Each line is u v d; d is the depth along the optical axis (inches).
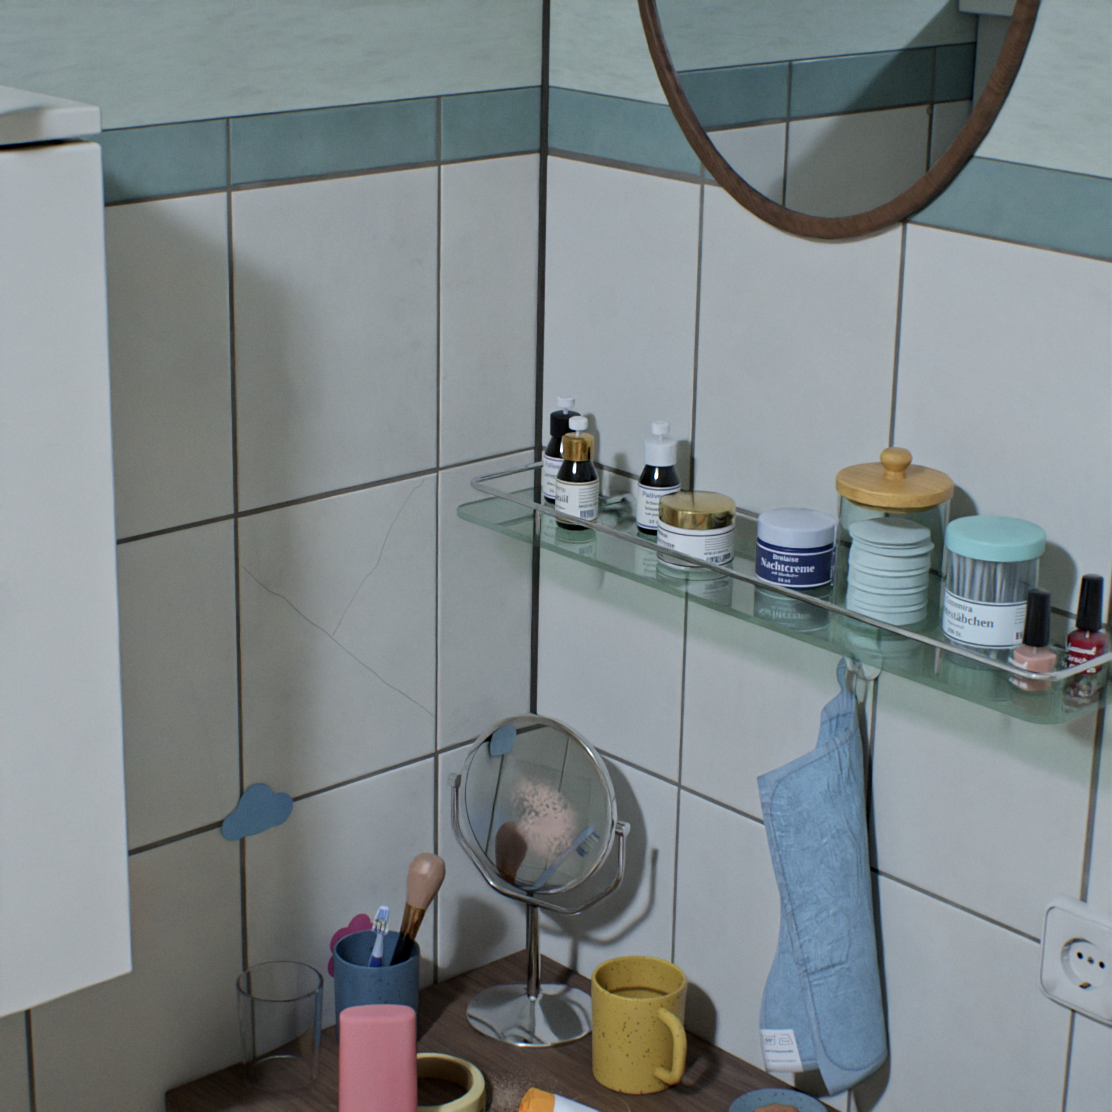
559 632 84.68
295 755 79.62
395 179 76.69
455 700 83.86
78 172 60.34
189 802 77.13
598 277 79.78
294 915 81.25
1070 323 66.43
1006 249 67.52
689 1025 83.68
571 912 81.94
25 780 63.60
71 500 62.50
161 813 76.48
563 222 80.49
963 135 67.16
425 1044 82.18
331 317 76.30
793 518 72.38
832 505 74.18
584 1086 79.81
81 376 61.81
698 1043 82.58
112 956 66.91
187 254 72.15
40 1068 75.68
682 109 74.83
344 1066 74.12
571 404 78.94
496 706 85.26
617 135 77.87
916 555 68.50
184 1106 78.27
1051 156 65.82
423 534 81.05
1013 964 72.38
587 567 82.95
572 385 81.72
